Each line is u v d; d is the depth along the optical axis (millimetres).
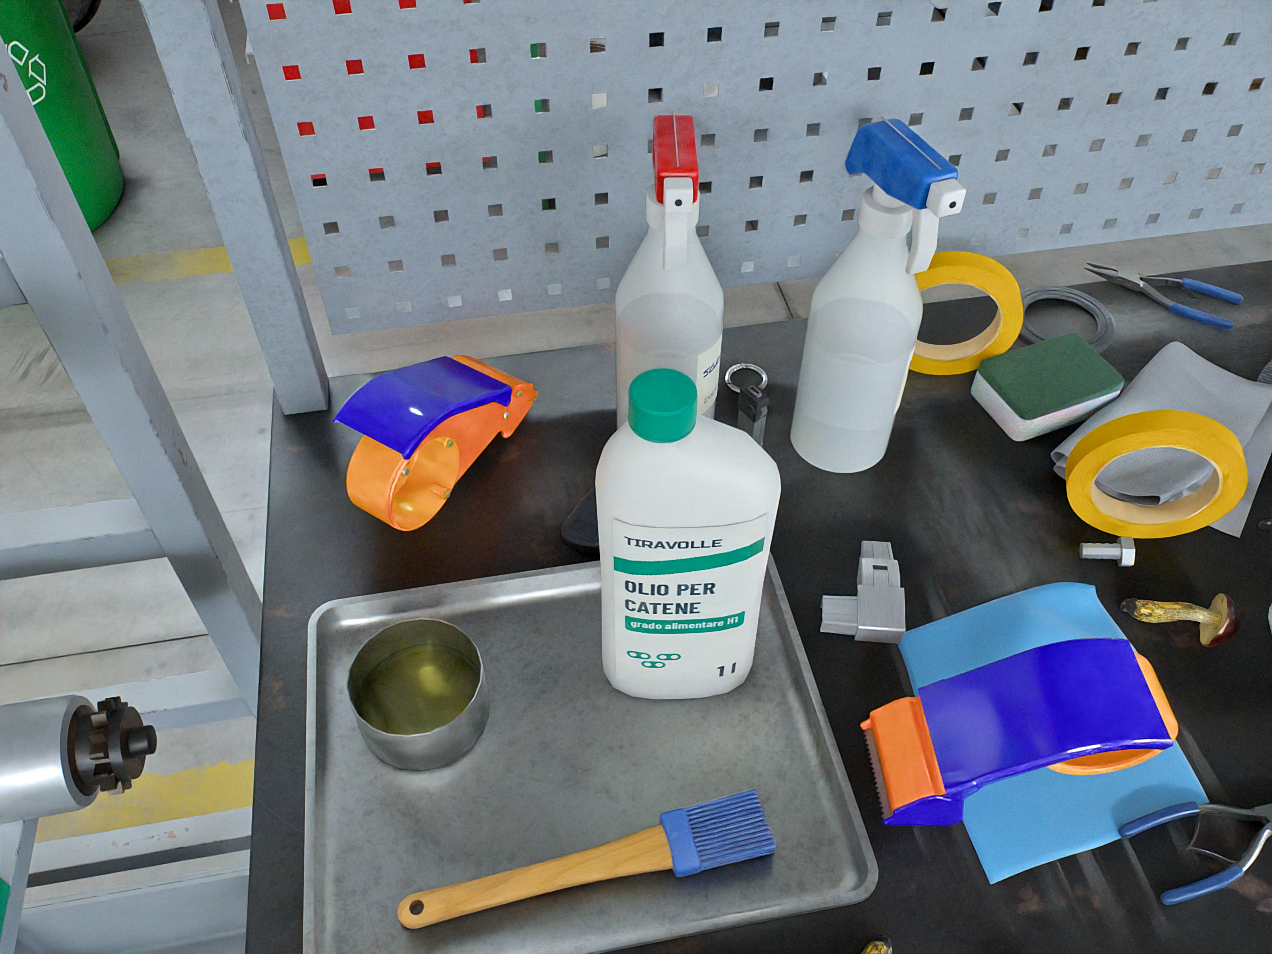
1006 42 727
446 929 577
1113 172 829
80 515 898
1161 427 677
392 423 710
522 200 750
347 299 785
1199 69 772
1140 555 745
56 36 2219
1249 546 750
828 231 820
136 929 1321
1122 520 743
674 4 664
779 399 847
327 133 686
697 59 694
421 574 735
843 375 722
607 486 528
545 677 680
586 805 623
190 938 1370
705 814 607
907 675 682
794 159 766
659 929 559
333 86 663
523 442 816
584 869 587
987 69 740
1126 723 550
